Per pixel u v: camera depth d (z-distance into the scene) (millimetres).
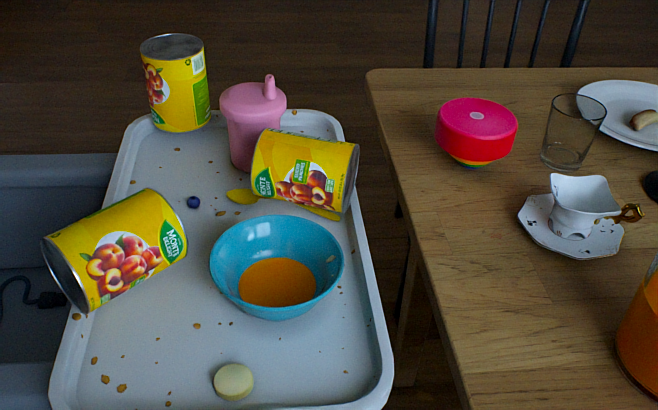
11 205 772
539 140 843
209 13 3078
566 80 994
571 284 624
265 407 482
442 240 669
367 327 549
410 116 879
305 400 488
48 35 2786
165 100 729
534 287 618
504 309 593
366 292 572
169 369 506
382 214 1872
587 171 788
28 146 2076
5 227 794
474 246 663
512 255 655
